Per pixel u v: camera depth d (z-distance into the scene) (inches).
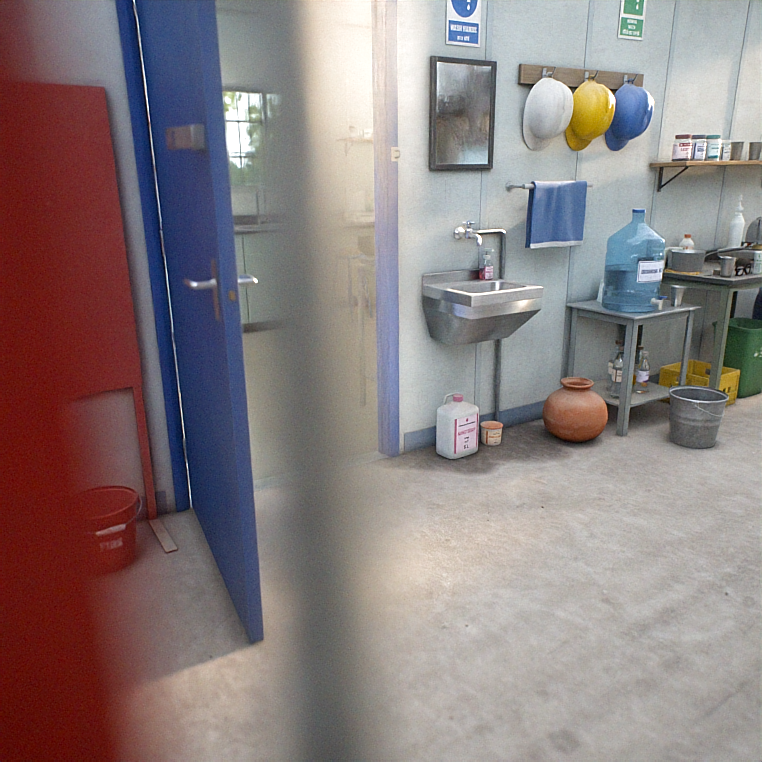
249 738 62.95
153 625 78.92
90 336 4.59
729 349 154.62
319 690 5.86
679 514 103.02
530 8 117.25
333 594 5.56
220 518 82.47
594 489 111.36
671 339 160.93
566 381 131.65
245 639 76.22
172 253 88.74
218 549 87.32
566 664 71.81
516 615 79.74
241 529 70.86
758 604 81.67
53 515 4.76
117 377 94.81
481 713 65.44
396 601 82.56
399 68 107.19
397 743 62.14
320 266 4.77
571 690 68.25
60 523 4.80
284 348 4.97
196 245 72.04
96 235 89.01
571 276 138.36
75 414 4.66
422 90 110.25
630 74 131.93
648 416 144.66
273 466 5.36
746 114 154.41
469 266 124.14
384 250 114.34
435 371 126.05
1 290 4.27
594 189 135.77
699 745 61.87
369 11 4.64
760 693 67.94
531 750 61.30
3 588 4.73
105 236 89.59
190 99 64.03
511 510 104.63
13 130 4.09
